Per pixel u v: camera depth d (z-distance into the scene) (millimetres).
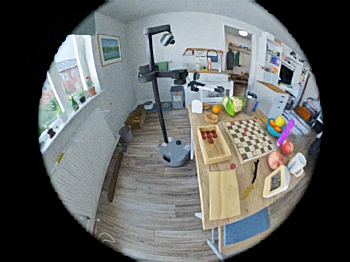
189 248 353
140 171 1094
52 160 259
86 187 504
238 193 254
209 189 304
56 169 244
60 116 407
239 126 543
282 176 164
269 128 459
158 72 623
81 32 329
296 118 1619
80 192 402
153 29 467
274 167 267
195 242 406
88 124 739
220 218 194
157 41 1548
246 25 1091
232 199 242
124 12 683
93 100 920
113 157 1238
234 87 3324
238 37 2326
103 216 505
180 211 710
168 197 844
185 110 2119
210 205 242
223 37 1438
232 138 477
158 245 376
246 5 453
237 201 230
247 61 2963
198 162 405
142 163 1190
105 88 1161
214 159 371
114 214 576
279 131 399
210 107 746
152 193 875
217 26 1277
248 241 163
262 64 1554
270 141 414
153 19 1163
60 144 385
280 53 1156
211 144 466
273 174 226
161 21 1222
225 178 316
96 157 806
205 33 1432
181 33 1452
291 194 431
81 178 485
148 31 465
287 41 798
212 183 310
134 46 1548
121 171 1068
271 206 473
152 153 1319
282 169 181
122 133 1514
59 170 269
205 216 220
